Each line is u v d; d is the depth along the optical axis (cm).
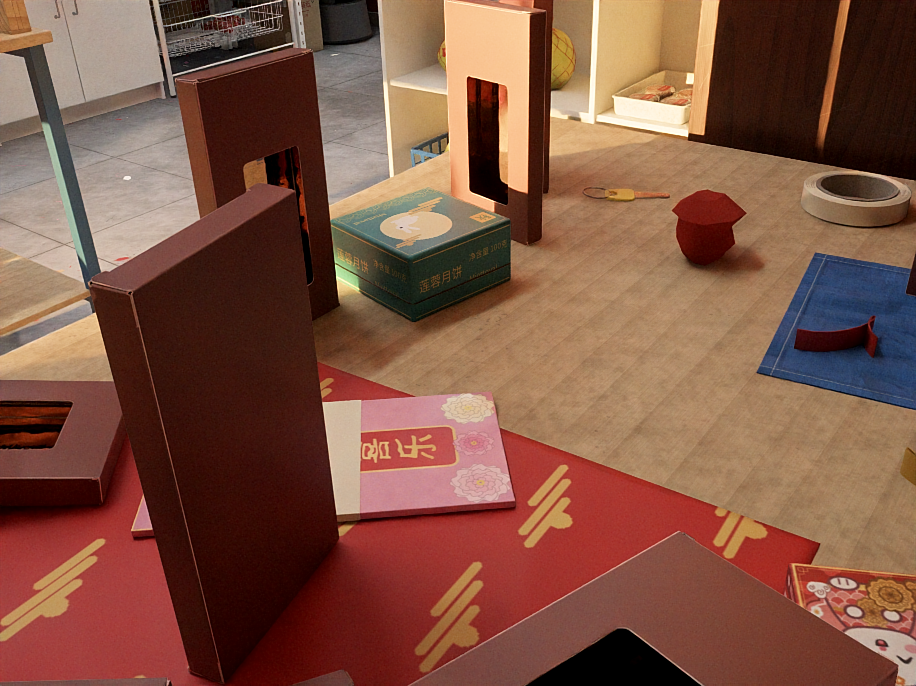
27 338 231.0
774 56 79.6
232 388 29.7
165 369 26.4
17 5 166.9
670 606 28.2
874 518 39.3
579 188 74.6
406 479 41.8
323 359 52.3
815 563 37.1
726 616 27.7
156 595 36.6
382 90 429.4
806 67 78.4
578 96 250.7
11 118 370.9
